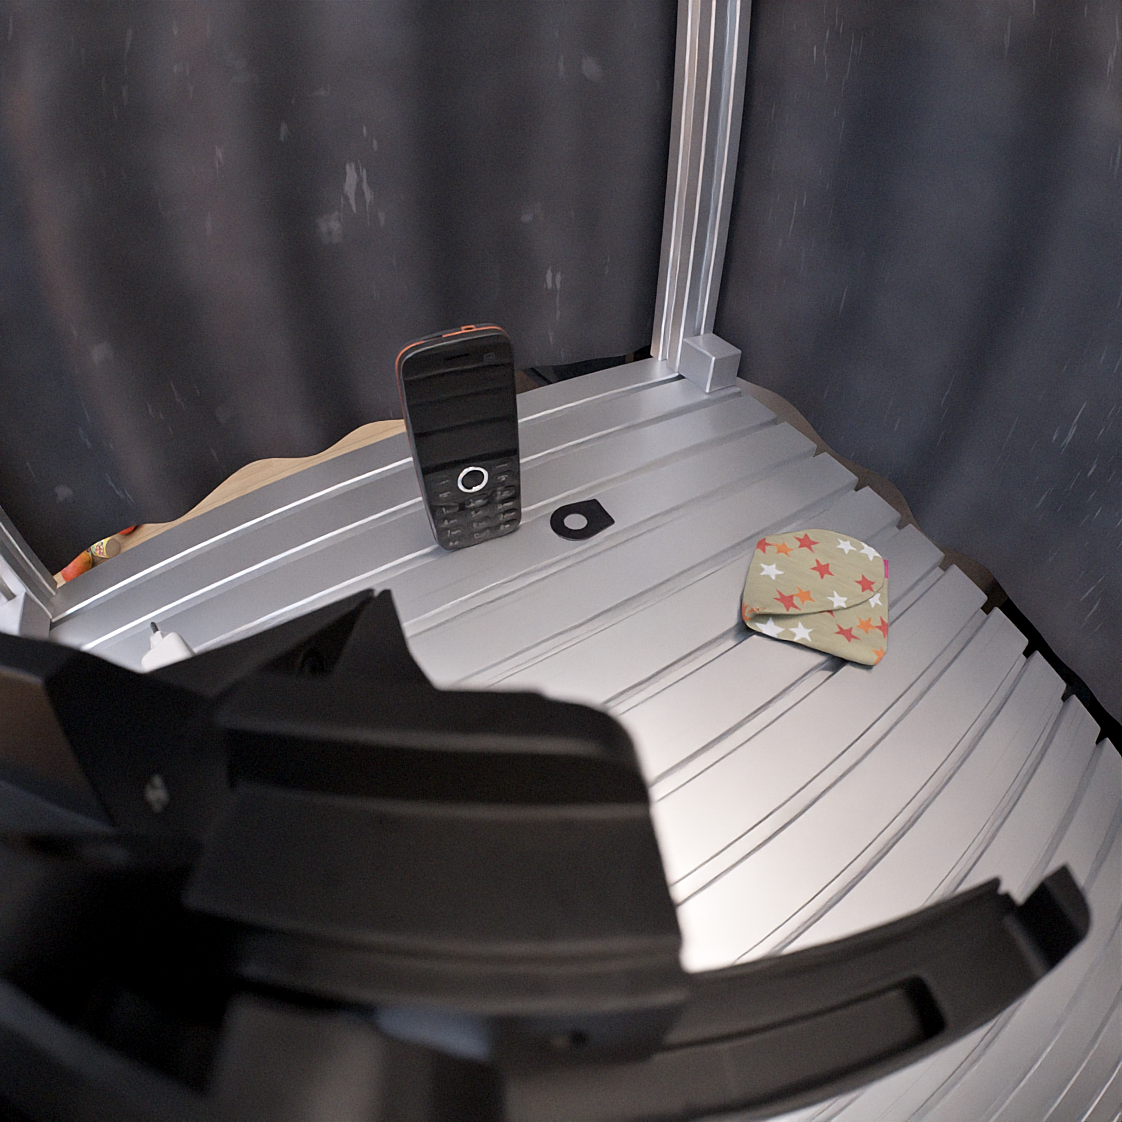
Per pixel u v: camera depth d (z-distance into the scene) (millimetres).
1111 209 124
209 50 151
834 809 213
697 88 278
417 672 66
